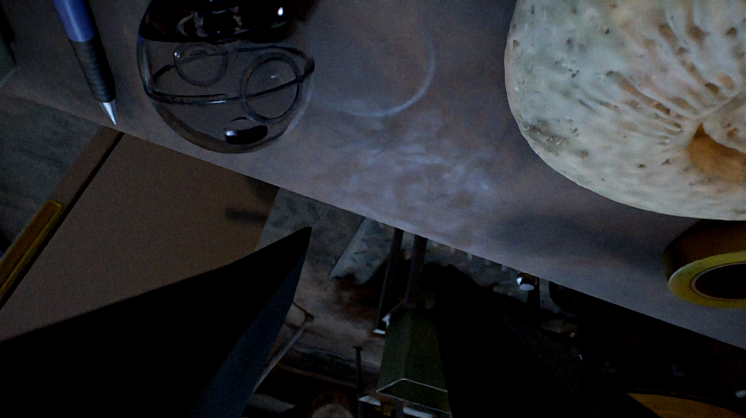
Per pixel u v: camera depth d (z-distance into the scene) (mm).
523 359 80
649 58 91
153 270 979
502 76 151
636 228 202
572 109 113
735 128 113
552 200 199
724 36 81
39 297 841
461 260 1786
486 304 97
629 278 238
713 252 185
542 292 1854
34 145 1760
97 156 992
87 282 896
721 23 80
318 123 190
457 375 101
